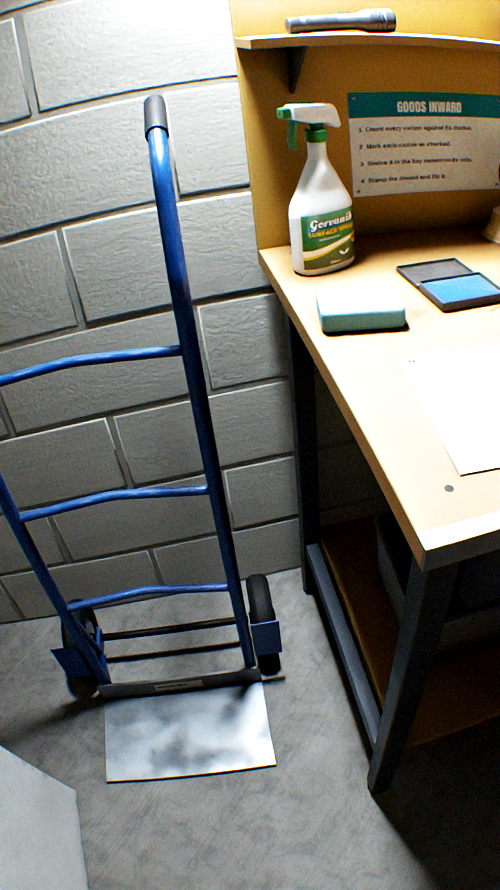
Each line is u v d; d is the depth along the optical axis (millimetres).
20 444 1207
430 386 675
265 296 1112
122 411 1211
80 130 849
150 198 952
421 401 656
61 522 1362
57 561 1440
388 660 1150
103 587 1530
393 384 685
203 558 1528
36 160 864
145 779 1195
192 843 1077
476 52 814
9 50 728
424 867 968
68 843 1019
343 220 872
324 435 1349
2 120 804
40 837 938
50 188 901
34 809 976
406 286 863
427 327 772
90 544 1423
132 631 1393
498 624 1092
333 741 1239
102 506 1356
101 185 919
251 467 1368
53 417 1184
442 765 1150
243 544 1523
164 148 696
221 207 985
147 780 1202
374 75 832
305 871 1004
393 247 975
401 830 1047
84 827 1110
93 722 1324
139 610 1571
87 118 839
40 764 1236
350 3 742
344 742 1234
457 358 713
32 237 949
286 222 983
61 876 920
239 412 1267
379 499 1518
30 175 878
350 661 1180
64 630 1309
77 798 1168
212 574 1575
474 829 1014
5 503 940
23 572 1446
